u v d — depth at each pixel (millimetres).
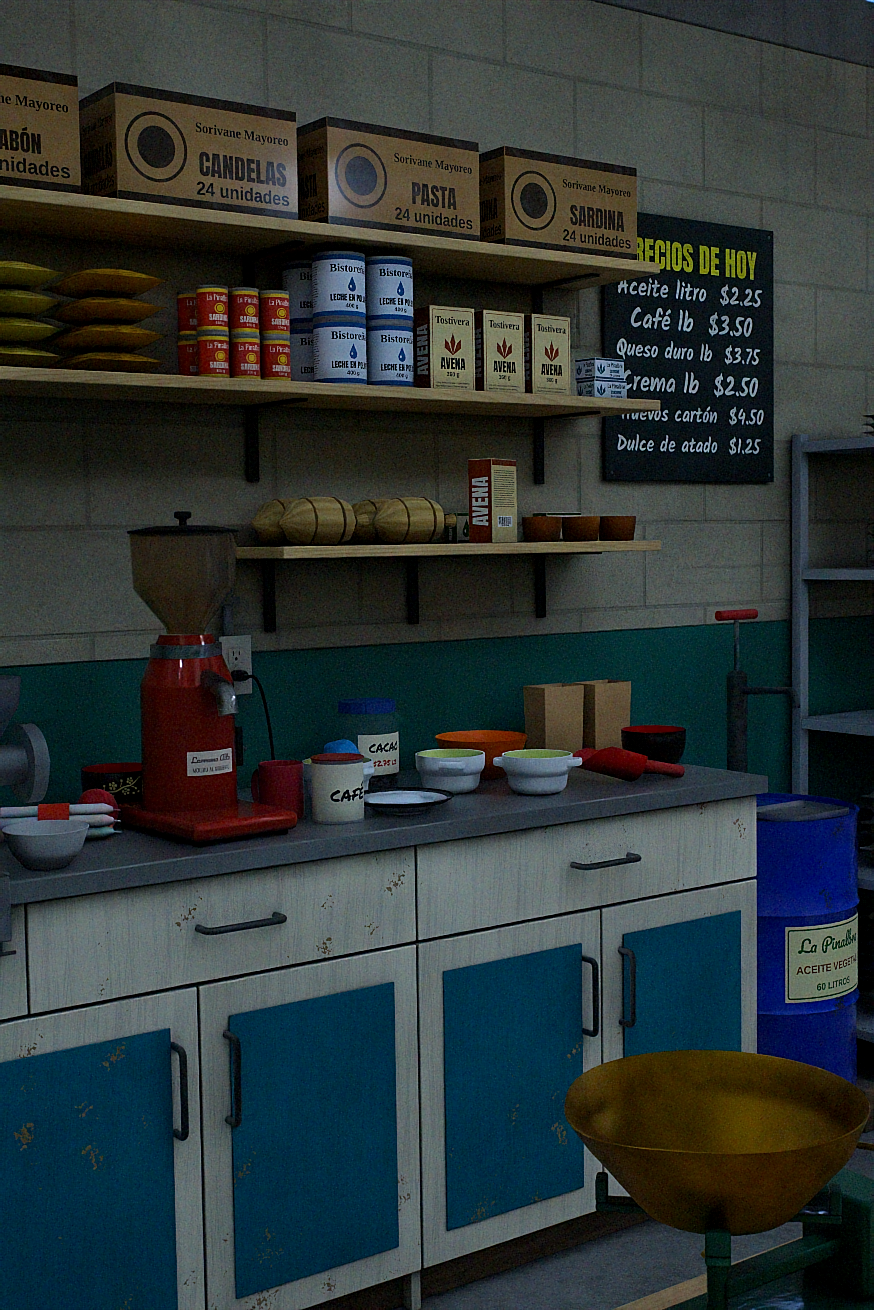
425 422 3421
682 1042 3176
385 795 2960
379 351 3079
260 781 2831
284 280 3122
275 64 3171
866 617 4279
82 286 2764
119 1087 2474
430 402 3159
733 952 3248
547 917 2980
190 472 3106
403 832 2742
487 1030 2889
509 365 3286
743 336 3940
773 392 4011
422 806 2830
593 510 3706
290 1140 2658
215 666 2715
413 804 2814
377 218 3033
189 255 3083
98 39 2956
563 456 3646
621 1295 2904
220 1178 2590
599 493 3714
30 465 2919
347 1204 2731
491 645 3552
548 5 3560
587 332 3670
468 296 3471
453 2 3411
